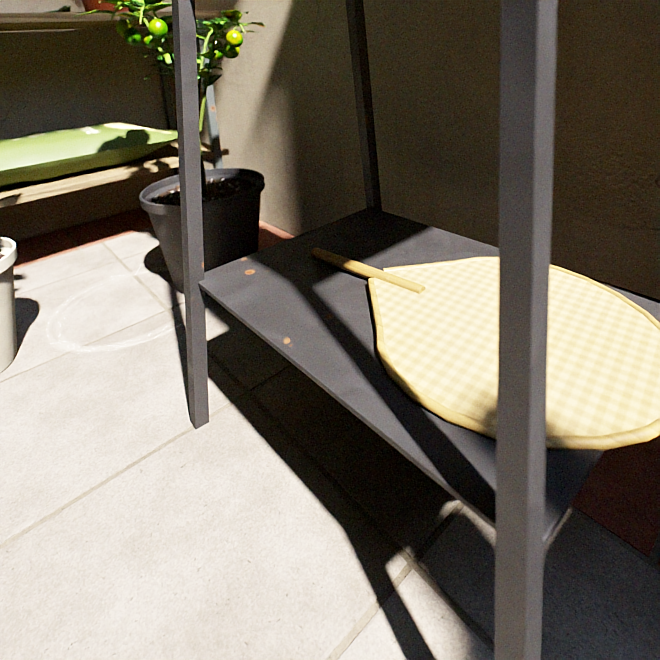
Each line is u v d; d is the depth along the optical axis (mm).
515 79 214
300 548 440
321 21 917
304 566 425
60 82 1256
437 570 415
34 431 599
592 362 374
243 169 1032
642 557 417
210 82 899
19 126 1206
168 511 484
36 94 1222
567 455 300
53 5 1225
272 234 1167
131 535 462
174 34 501
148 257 1082
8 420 620
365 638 371
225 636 378
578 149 589
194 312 556
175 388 658
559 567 411
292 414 599
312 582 412
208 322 811
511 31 213
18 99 1198
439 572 413
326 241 641
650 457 509
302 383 652
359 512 472
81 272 1031
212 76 920
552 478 285
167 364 710
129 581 422
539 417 234
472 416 328
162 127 1454
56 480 527
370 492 490
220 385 658
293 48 1004
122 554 445
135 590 415
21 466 548
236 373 680
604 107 556
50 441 581
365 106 695
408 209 837
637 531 436
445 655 358
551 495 275
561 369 368
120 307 878
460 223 754
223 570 426
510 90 216
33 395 663
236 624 386
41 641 383
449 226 773
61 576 430
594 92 562
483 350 394
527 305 221
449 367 376
